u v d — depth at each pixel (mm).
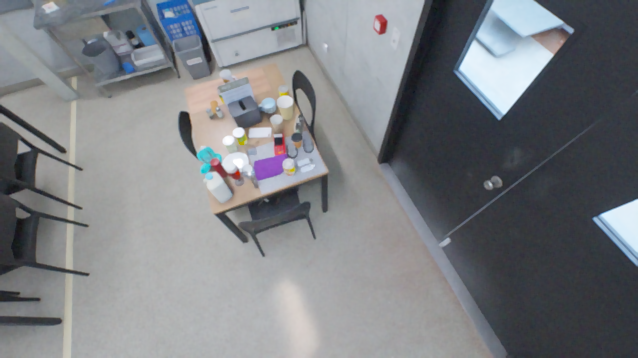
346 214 2472
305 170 1816
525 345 1726
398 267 2245
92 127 3023
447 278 2193
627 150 901
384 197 2543
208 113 2104
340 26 2459
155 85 3310
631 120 865
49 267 1986
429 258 2273
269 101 2105
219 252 2337
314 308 2115
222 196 1680
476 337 2000
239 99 1960
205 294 2182
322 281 2207
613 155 942
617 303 1104
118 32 3215
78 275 2275
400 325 2047
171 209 2536
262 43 3276
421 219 2428
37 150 2359
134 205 2564
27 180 2187
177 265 2294
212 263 2295
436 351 1965
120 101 3199
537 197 1276
